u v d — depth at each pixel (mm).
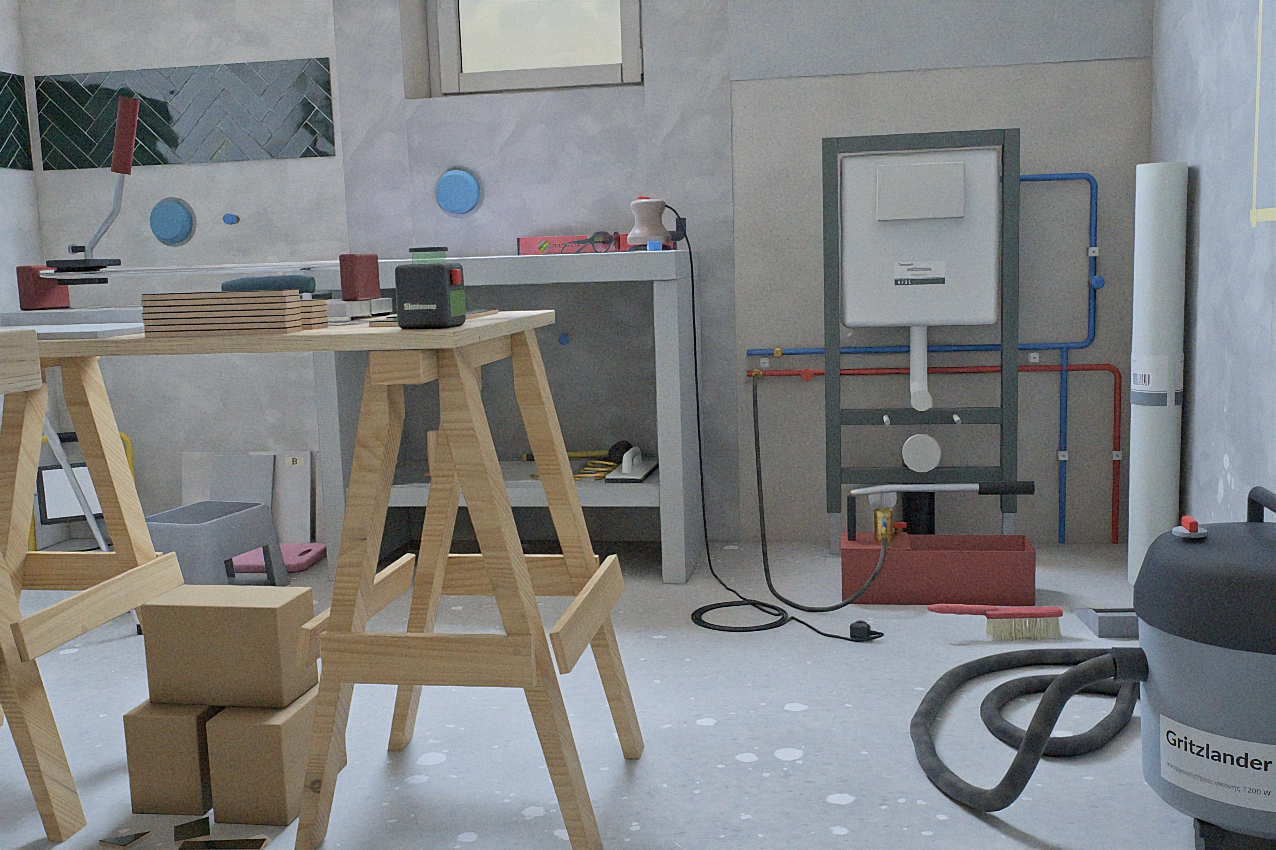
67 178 3768
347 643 1685
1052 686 1742
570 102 3488
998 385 3411
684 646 2640
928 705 2166
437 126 3560
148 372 3815
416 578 2070
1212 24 2696
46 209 3794
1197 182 2824
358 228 3641
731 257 3475
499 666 1654
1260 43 2386
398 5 3529
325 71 3580
